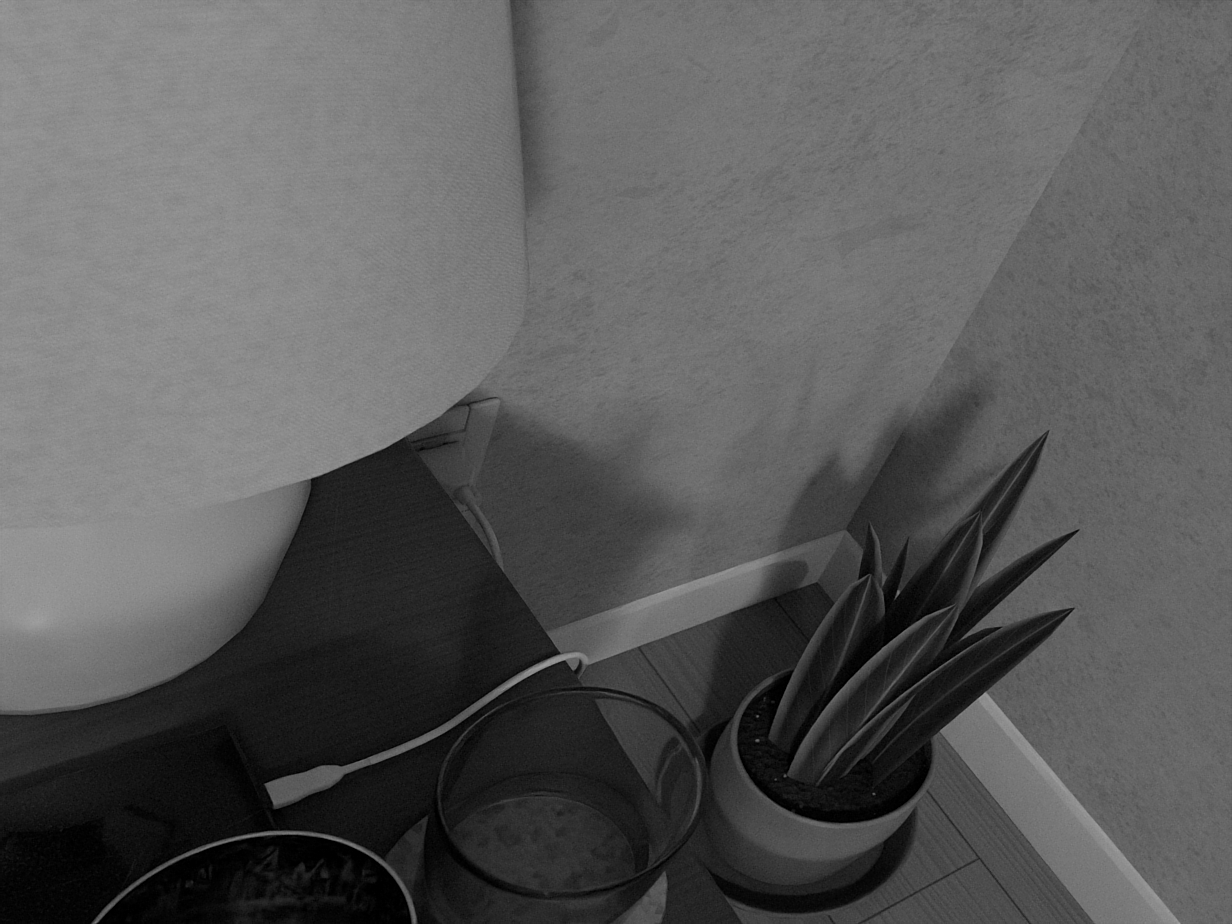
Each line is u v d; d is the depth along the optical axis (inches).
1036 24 36.84
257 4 13.67
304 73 14.34
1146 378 42.49
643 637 52.68
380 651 25.32
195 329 15.44
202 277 15.10
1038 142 41.23
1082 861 49.82
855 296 42.58
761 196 36.42
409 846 22.95
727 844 46.78
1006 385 46.94
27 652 21.31
